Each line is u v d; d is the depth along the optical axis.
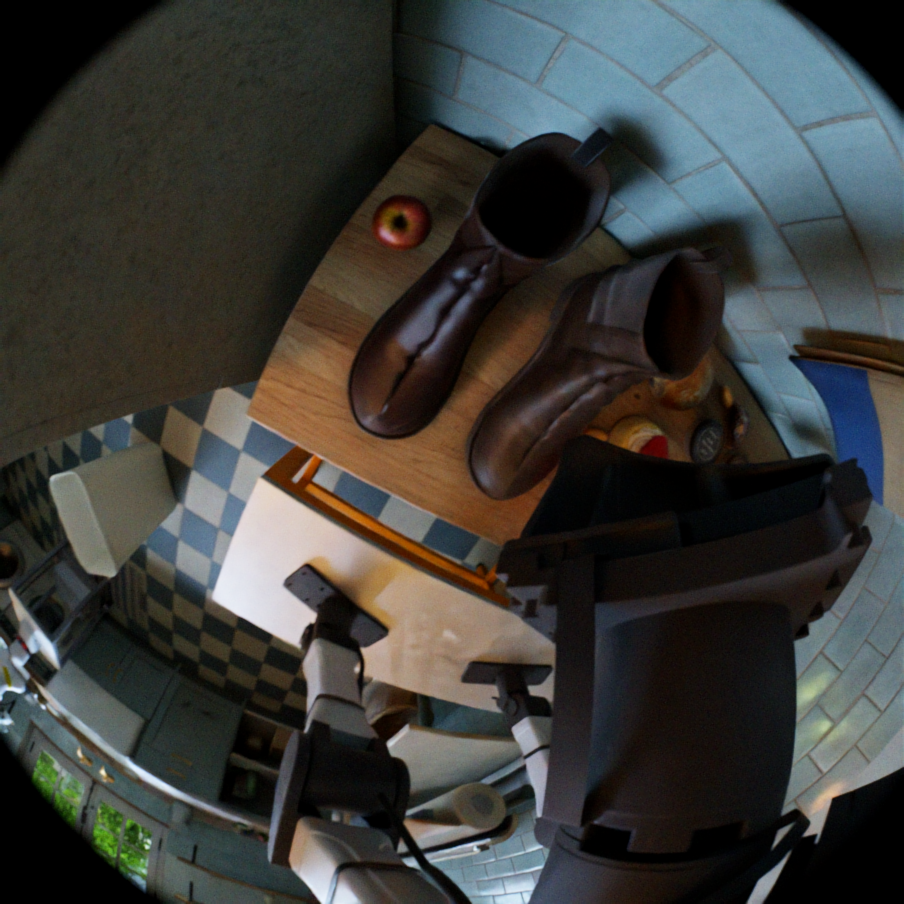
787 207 0.133
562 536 0.084
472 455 0.372
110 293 0.109
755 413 0.460
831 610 0.343
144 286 0.139
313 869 0.066
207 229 0.168
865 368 0.146
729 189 0.167
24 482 0.811
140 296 0.140
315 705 0.238
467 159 0.296
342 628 0.449
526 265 0.186
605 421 0.414
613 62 0.110
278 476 0.470
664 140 0.164
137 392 0.185
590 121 0.189
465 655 0.590
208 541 1.174
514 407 0.336
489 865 0.500
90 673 0.715
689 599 0.054
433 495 0.406
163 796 0.594
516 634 0.592
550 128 0.222
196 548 1.172
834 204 0.089
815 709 0.251
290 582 0.477
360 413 0.322
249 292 0.291
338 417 0.362
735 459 0.445
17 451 0.065
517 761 0.764
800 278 0.185
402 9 0.097
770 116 0.072
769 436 0.482
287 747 0.170
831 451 0.364
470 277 0.228
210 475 1.102
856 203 0.069
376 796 0.147
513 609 0.090
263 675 1.437
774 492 0.061
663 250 0.315
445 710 1.305
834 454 0.359
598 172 0.166
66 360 0.093
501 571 0.088
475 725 1.082
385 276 0.327
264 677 1.443
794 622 0.054
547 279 0.353
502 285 0.252
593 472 0.134
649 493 0.108
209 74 0.056
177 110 0.061
